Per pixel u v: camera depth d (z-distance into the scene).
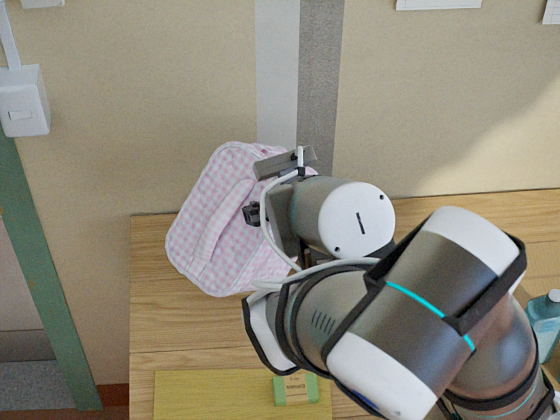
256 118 1.645
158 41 1.483
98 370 2.331
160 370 1.607
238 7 1.441
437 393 0.778
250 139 1.688
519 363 0.862
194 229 1.521
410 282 0.784
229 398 1.575
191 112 1.620
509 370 0.859
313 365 0.983
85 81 1.539
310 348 0.912
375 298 0.800
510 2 1.471
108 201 1.796
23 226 1.818
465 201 1.841
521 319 0.864
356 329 0.789
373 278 0.839
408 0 1.445
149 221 1.814
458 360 0.781
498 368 0.856
